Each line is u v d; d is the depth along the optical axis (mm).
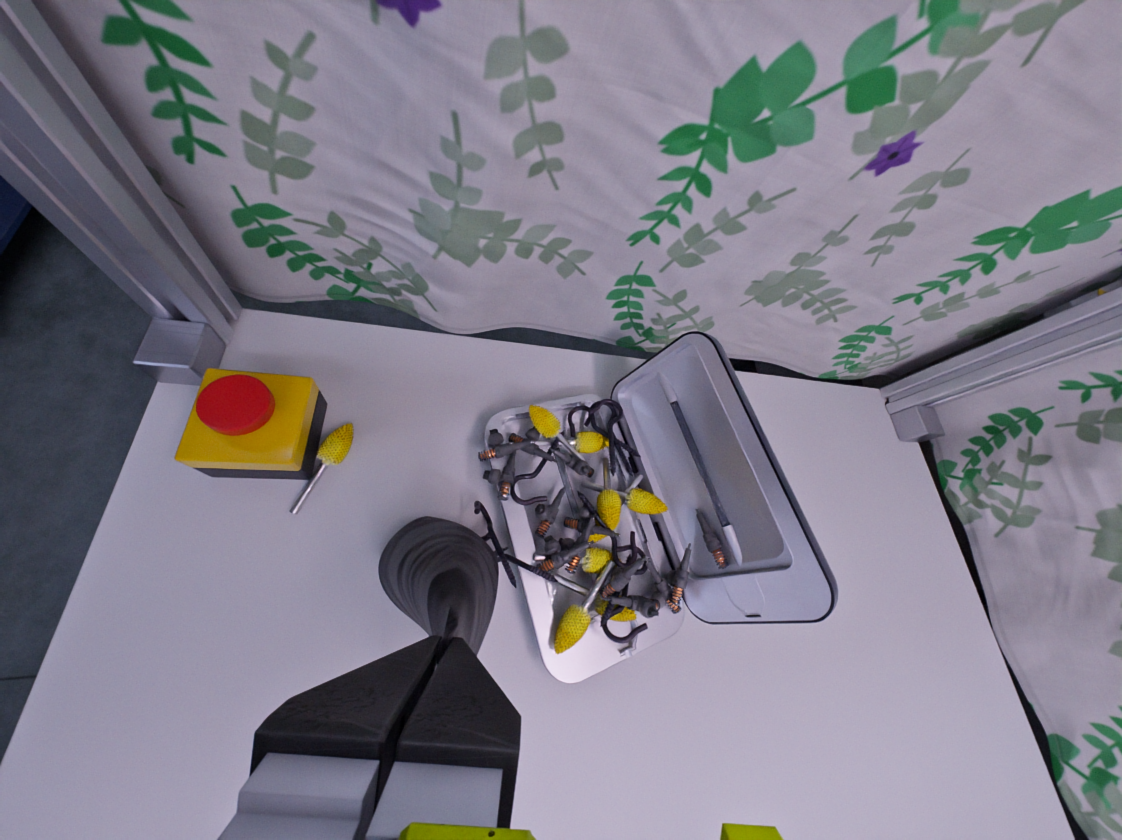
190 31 195
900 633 438
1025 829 393
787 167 269
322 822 76
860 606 436
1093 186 297
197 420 277
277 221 301
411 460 359
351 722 88
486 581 247
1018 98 239
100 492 970
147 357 298
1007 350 461
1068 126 257
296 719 87
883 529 487
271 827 74
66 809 230
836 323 459
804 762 357
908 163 273
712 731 345
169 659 266
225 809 248
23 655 834
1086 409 437
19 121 179
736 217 307
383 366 385
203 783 249
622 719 329
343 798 77
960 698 428
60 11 186
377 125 242
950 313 428
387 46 204
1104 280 412
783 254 346
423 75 212
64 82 189
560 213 309
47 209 221
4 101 172
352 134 249
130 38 193
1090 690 409
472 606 186
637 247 340
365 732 86
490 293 373
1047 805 409
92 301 1124
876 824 355
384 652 300
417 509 345
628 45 212
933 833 366
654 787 317
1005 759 416
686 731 339
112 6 182
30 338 1049
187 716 258
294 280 359
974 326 471
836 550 455
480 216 287
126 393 1063
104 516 284
